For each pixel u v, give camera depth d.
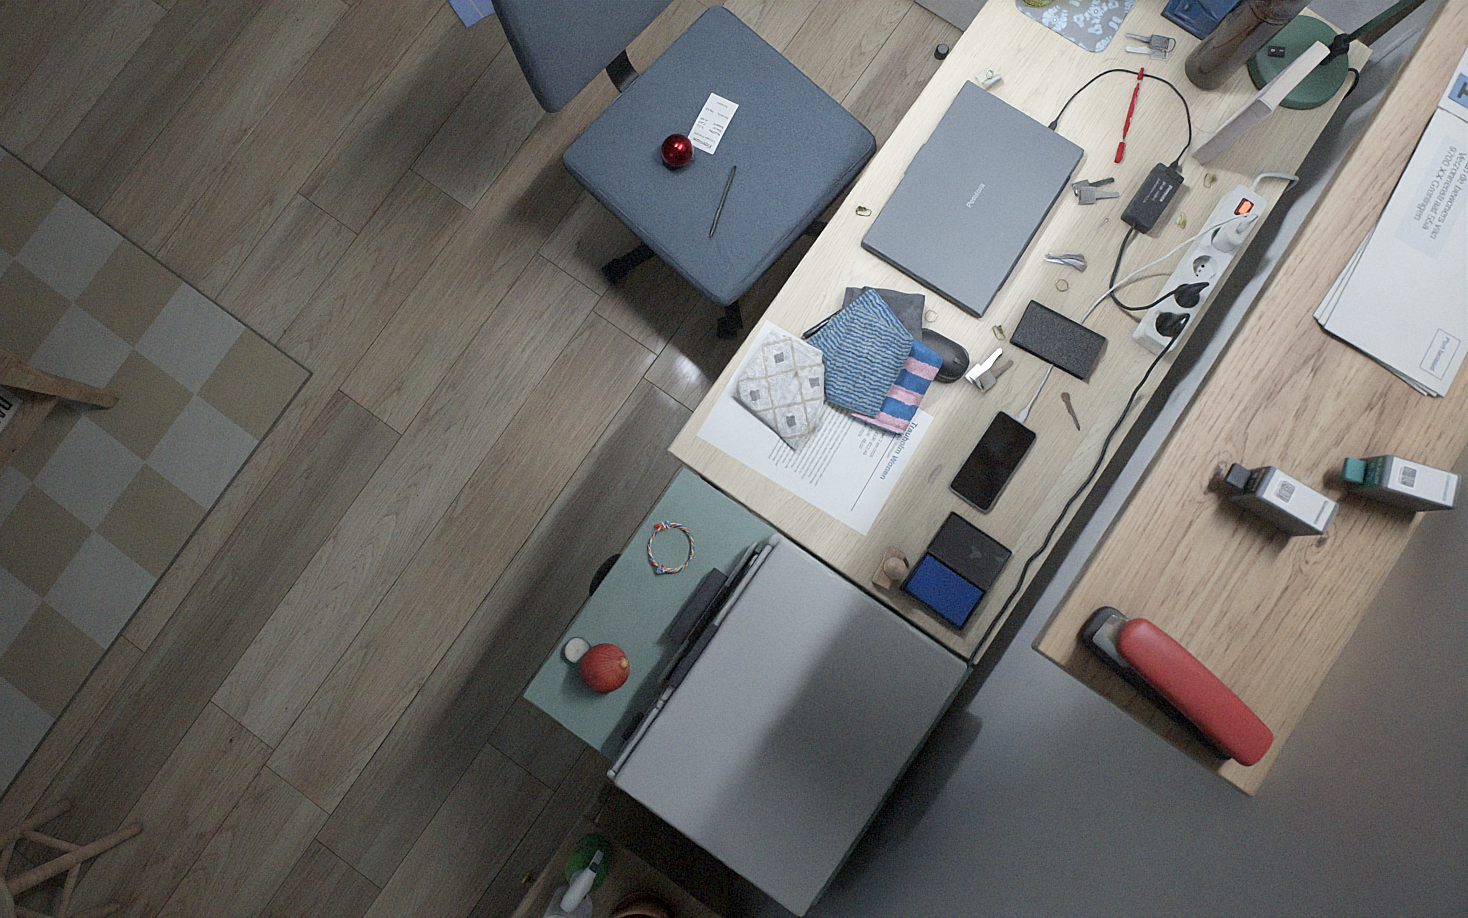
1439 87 0.766
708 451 1.420
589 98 2.267
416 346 2.199
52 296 2.214
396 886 2.058
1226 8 1.446
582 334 2.199
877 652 1.233
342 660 2.116
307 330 2.205
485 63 2.280
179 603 2.134
